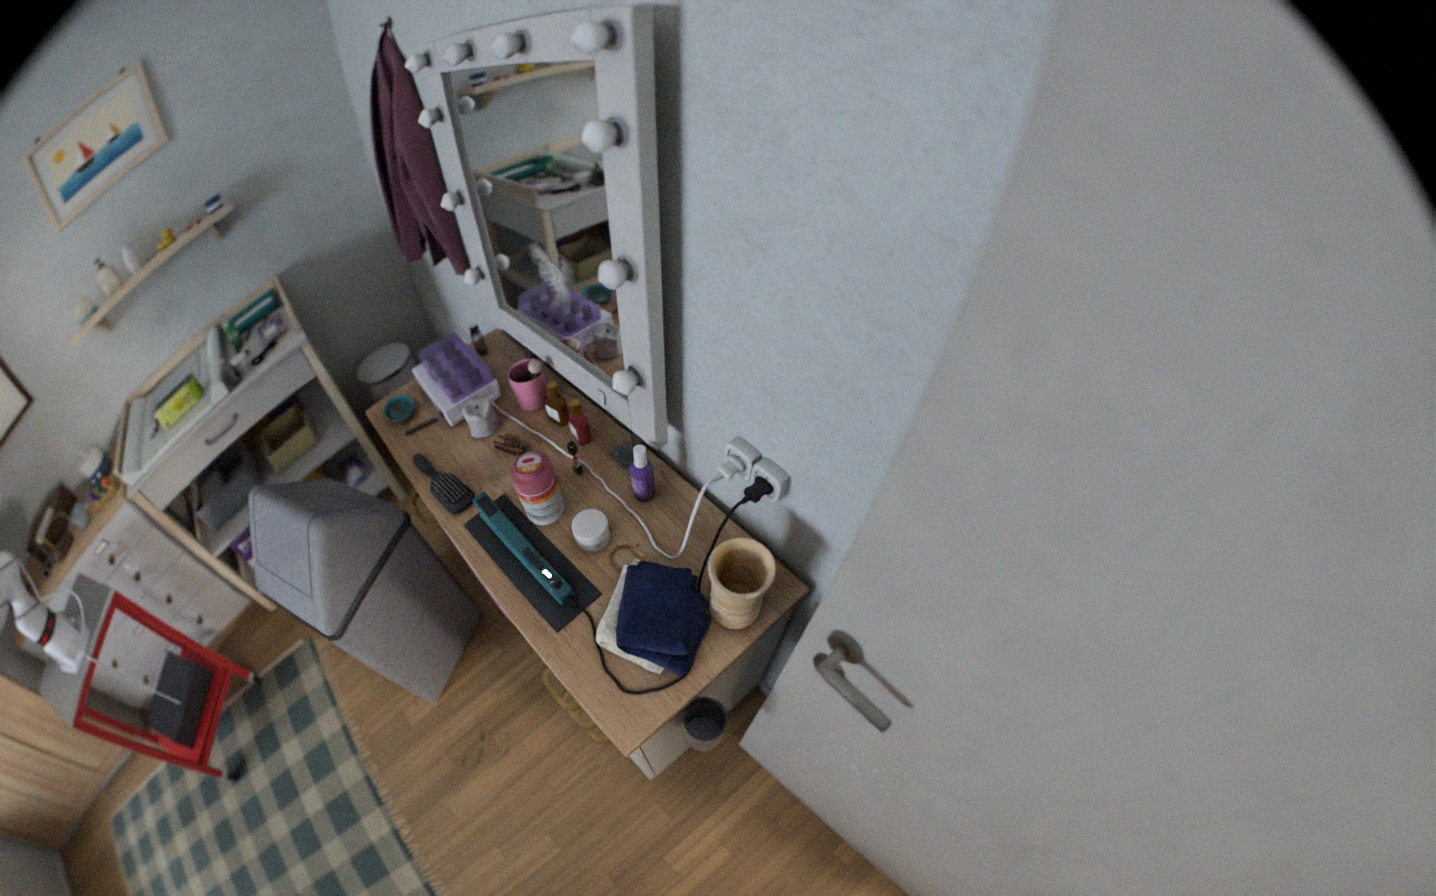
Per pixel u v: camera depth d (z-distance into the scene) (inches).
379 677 64.49
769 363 26.97
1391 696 3.28
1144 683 11.40
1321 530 4.76
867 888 52.21
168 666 50.56
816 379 25.08
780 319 24.05
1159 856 13.78
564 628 36.53
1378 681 3.73
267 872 49.59
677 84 16.77
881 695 25.54
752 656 43.18
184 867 47.12
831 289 20.37
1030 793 19.77
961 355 10.78
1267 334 4.27
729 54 13.95
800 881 53.09
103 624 33.06
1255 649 7.43
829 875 53.27
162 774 53.84
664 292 29.35
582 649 35.81
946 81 9.79
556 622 36.62
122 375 40.59
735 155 18.26
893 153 13.40
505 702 63.40
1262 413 5.18
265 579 41.17
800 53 12.20
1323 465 4.24
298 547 37.72
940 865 35.85
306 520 36.64
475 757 59.96
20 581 22.54
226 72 23.39
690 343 31.09
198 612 59.94
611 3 14.25
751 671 49.10
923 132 11.93
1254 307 4.23
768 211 19.57
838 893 52.15
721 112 16.76
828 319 21.75
